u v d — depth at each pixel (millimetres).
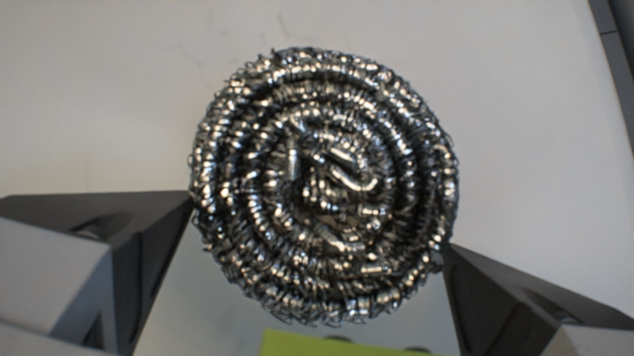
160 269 104
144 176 157
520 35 148
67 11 163
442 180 111
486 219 147
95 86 160
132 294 83
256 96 111
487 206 147
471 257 121
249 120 109
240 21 157
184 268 154
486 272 107
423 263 111
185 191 127
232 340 152
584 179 144
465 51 150
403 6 152
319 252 112
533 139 147
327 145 108
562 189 145
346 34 153
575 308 88
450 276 127
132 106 159
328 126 117
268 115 110
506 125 148
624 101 955
